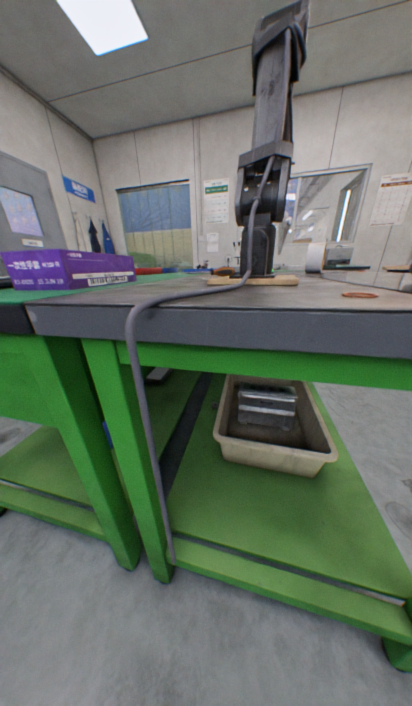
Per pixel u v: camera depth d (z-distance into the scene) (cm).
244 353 21.0
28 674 42.7
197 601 51.5
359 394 131.3
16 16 161.0
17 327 22.8
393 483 77.7
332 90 235.1
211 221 319.3
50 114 250.2
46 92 229.6
